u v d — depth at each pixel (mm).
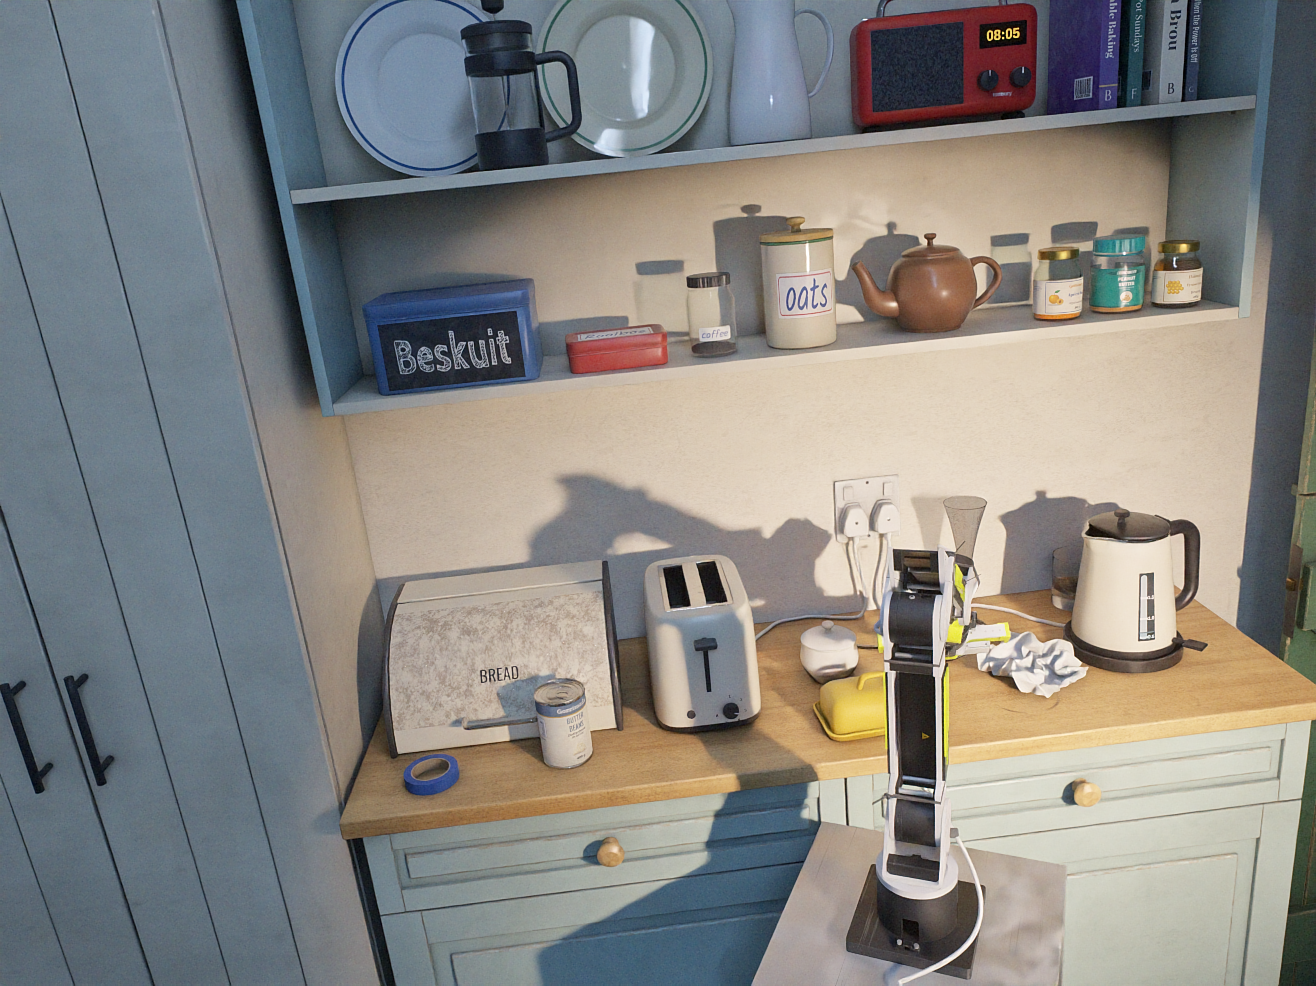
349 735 1519
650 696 1636
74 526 1282
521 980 1519
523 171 1377
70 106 1132
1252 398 1795
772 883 1495
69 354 1216
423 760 1486
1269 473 1842
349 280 1612
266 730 1390
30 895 1445
